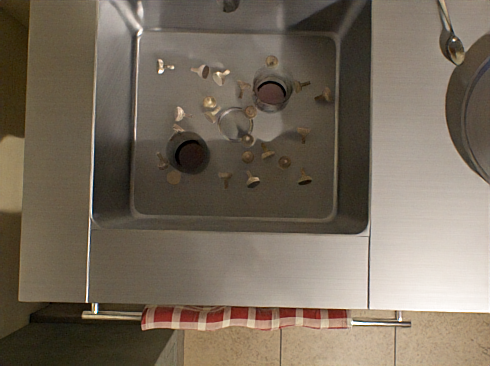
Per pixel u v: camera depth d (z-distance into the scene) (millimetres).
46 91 569
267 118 718
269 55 721
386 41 570
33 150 567
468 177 565
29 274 562
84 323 1185
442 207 564
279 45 722
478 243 562
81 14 572
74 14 572
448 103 568
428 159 565
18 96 1110
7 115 1061
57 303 1315
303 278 561
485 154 561
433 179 565
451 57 566
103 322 1185
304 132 699
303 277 561
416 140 566
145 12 671
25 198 565
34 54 571
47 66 570
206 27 716
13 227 1101
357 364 1418
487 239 562
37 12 572
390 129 567
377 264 562
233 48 722
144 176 716
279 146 717
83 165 566
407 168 565
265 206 714
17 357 916
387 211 564
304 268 562
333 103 719
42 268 562
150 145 717
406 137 566
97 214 582
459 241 562
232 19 687
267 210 714
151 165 716
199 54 722
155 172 716
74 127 568
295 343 1420
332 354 1419
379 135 566
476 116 563
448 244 562
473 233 562
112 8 622
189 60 721
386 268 561
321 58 721
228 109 715
